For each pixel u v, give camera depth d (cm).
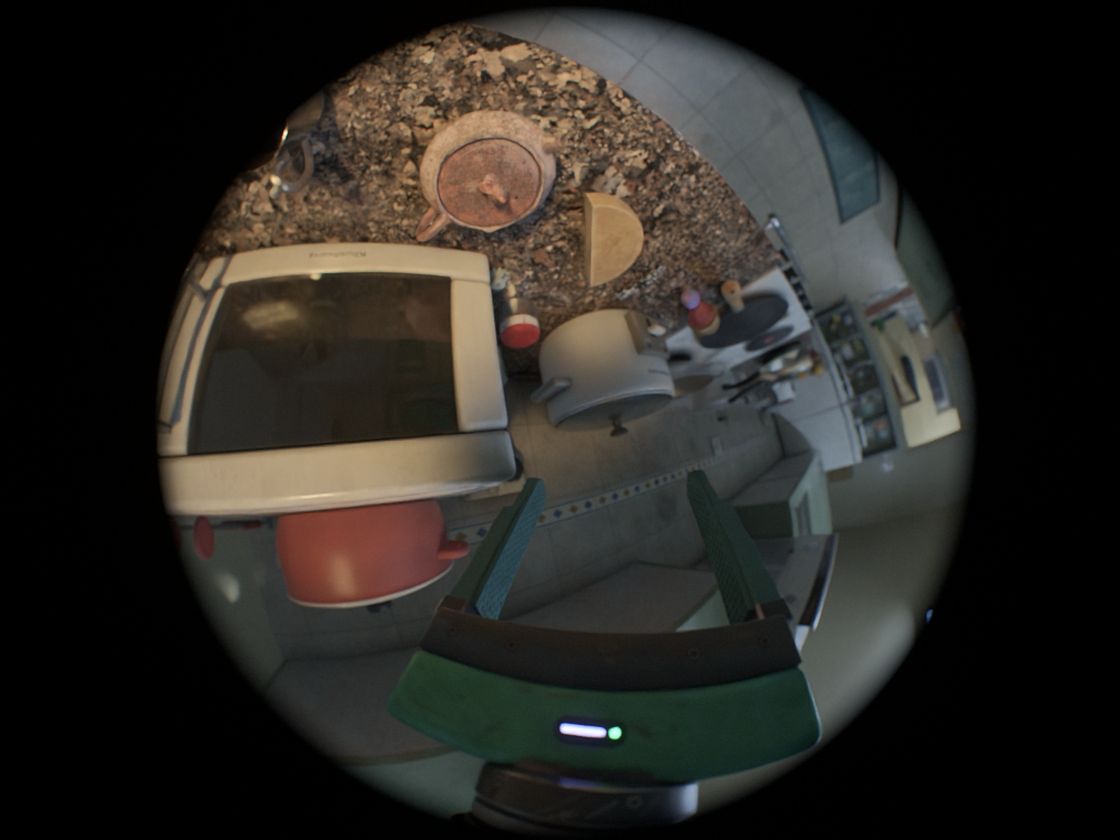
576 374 41.9
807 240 118.5
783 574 54.0
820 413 147.3
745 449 133.5
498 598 11.5
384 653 34.2
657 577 58.0
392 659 32.6
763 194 89.0
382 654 33.7
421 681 5.2
